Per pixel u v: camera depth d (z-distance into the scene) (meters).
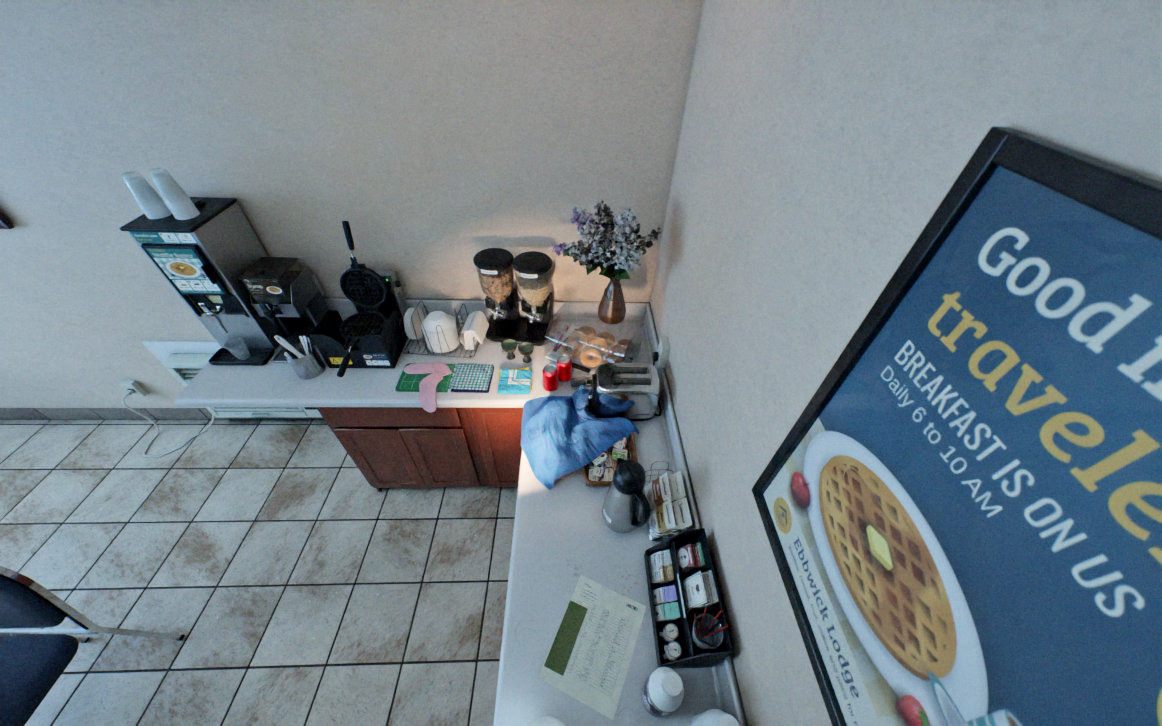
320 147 1.555
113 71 1.370
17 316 2.064
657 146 1.590
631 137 1.564
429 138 1.544
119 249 1.824
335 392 1.727
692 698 1.046
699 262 1.312
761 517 0.834
